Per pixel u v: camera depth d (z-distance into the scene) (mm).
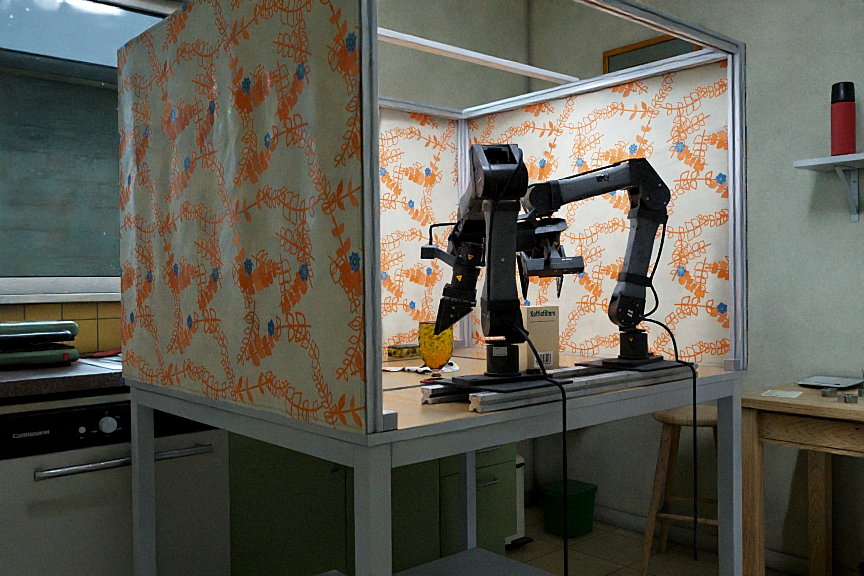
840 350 2819
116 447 1987
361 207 1147
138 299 1803
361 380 1155
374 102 1161
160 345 1715
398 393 1571
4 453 1815
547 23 3815
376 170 1164
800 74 2908
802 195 2910
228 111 1453
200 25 1544
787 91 2945
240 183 1421
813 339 2890
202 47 1540
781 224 2971
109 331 2551
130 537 2011
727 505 1900
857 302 2773
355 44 1148
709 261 1983
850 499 2802
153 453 1900
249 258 1404
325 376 1219
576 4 3681
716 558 3129
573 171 2306
